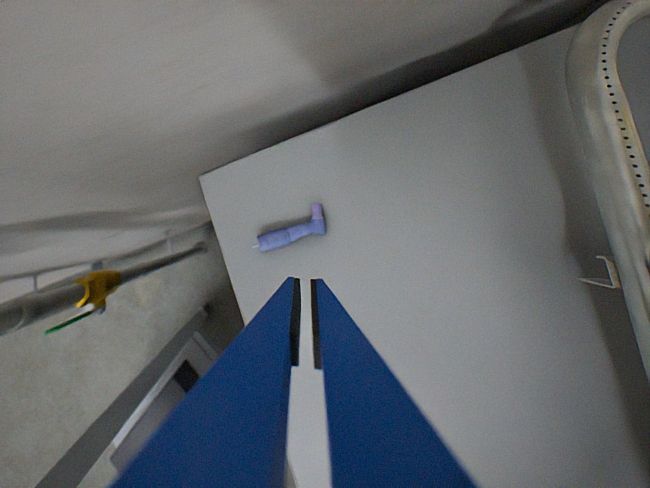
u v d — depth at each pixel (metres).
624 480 0.136
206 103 0.202
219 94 0.197
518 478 0.141
